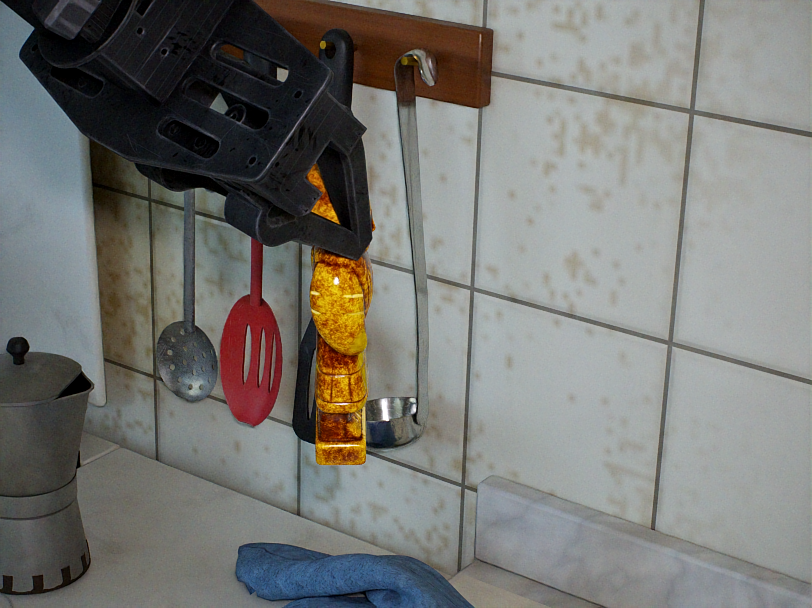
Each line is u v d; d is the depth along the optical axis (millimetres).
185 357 1264
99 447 1361
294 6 1133
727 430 1048
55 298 1328
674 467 1079
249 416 1225
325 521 1281
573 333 1096
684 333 1046
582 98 1041
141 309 1336
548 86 1053
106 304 1359
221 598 1151
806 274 985
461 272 1136
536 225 1089
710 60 983
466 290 1138
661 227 1034
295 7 1132
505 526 1146
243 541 1225
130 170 1298
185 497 1285
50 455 1117
